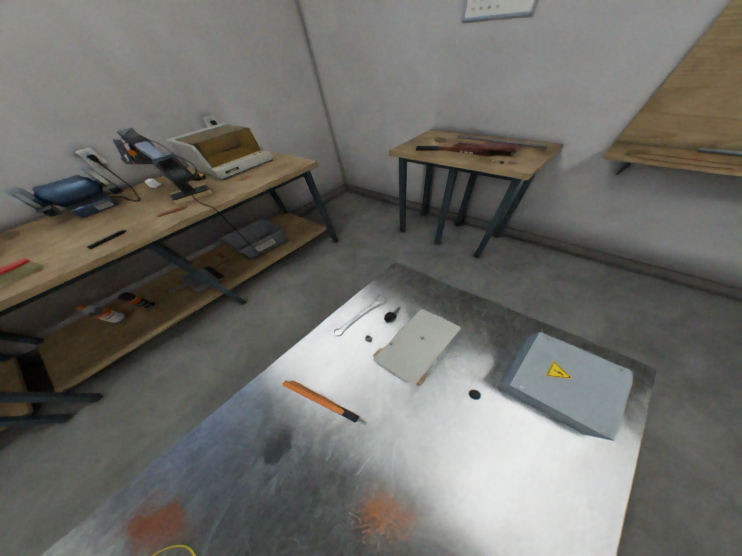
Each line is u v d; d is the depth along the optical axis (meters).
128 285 1.734
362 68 1.602
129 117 1.267
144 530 0.442
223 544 0.421
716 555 0.828
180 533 0.435
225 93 1.497
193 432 0.546
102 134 1.234
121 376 1.468
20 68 0.976
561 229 1.742
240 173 1.426
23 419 1.158
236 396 0.592
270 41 1.509
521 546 0.391
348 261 1.998
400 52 1.407
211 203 1.199
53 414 1.275
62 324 1.583
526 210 1.774
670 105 1.005
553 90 1.178
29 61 0.982
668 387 1.183
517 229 1.954
